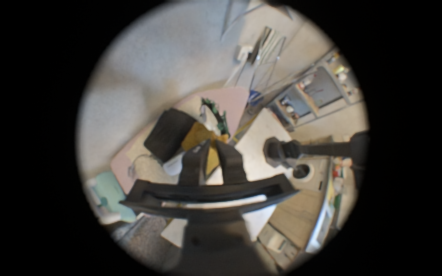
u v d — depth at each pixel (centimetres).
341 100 57.5
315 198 62.0
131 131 28.2
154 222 60.5
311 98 88.0
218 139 13.3
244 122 151.6
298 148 28.6
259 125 48.2
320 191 62.6
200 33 18.4
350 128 61.0
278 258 57.4
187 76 32.1
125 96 17.3
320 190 63.4
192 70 31.2
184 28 14.2
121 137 24.9
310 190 75.1
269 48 42.1
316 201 58.4
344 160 78.0
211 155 17.6
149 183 5.3
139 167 27.2
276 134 50.5
